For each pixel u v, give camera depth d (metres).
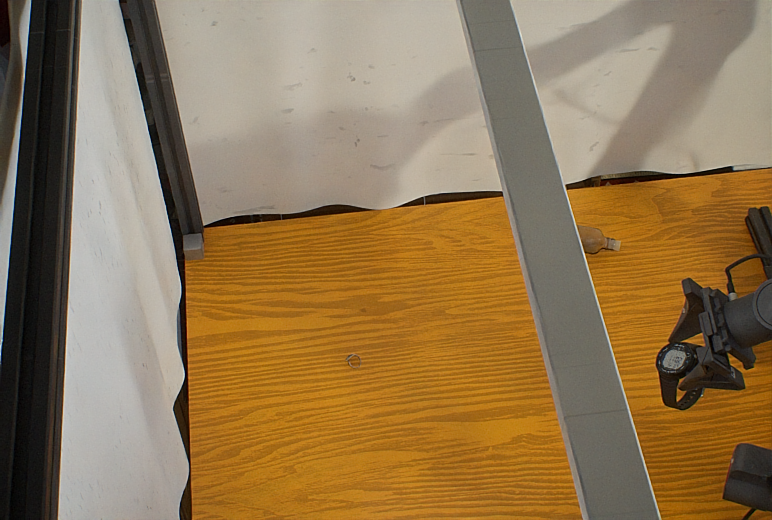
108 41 1.309
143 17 1.432
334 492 1.524
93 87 1.182
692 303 1.384
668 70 1.687
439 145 1.744
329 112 1.659
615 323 1.680
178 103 1.591
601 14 1.571
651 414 1.590
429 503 1.513
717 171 2.575
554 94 1.679
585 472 0.609
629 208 1.810
